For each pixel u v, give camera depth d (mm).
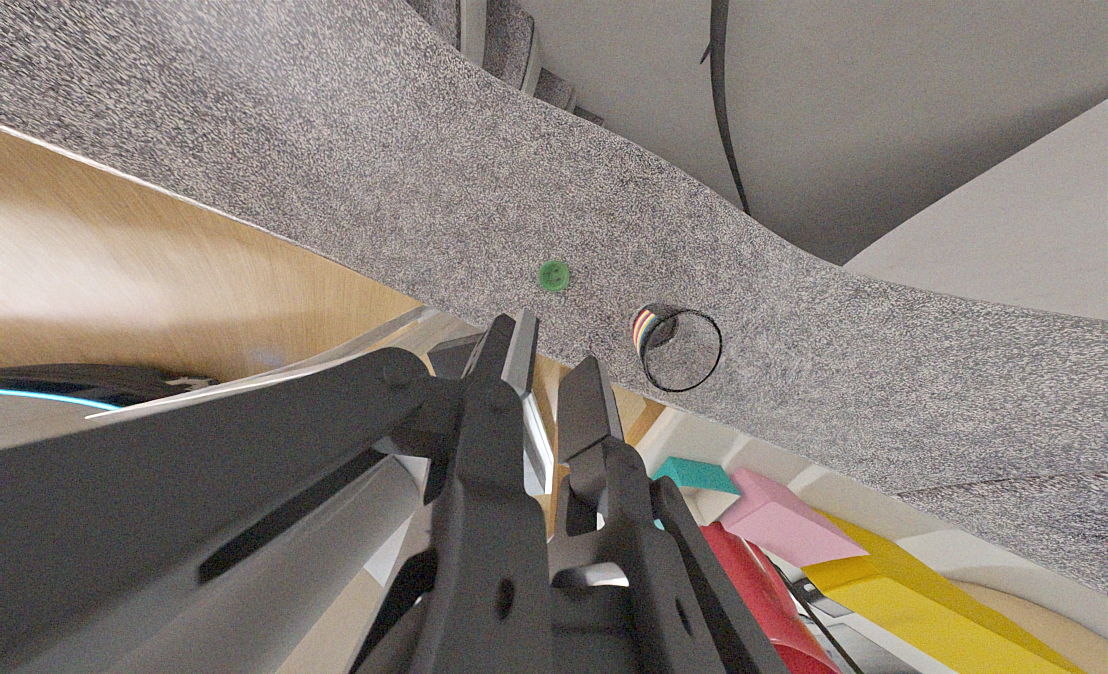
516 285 172
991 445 199
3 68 148
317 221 158
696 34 825
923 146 978
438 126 133
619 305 173
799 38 784
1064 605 337
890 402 191
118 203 930
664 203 147
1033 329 166
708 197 142
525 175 145
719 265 158
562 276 166
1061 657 295
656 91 1027
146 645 197
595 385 81
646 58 928
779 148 1045
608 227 155
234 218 163
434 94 128
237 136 144
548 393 1135
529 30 1024
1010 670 298
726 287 163
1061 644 324
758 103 921
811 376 186
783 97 890
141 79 142
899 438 204
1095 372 175
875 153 1002
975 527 231
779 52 809
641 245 158
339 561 244
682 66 902
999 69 830
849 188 1143
